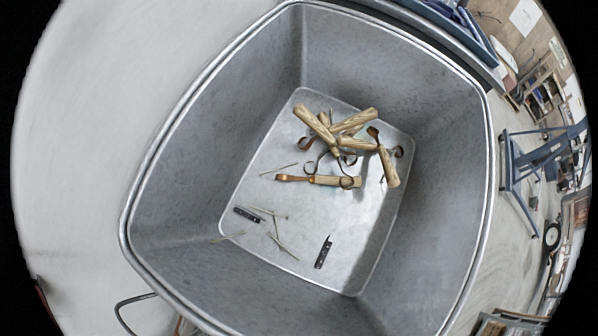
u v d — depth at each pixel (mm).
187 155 253
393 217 451
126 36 116
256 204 459
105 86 126
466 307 765
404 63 320
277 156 494
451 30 253
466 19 305
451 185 282
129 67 152
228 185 423
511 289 696
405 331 186
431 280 215
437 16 246
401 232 388
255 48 283
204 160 301
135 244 167
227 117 313
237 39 245
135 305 269
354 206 459
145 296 234
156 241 214
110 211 198
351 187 473
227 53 242
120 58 128
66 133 82
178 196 264
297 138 508
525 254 795
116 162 195
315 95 549
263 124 465
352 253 426
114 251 210
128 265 254
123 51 127
